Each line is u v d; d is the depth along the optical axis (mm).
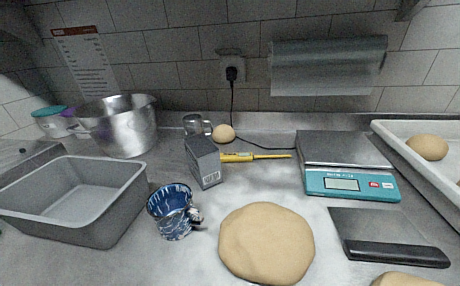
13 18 642
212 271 311
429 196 397
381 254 300
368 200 418
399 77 580
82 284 307
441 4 476
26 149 575
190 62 670
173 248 350
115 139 570
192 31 614
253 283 293
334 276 294
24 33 672
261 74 649
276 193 453
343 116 662
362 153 474
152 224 398
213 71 673
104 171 470
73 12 648
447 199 359
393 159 509
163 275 311
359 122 664
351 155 469
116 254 347
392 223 361
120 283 304
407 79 579
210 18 584
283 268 271
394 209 394
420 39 521
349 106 655
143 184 423
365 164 435
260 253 280
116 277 313
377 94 618
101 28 661
